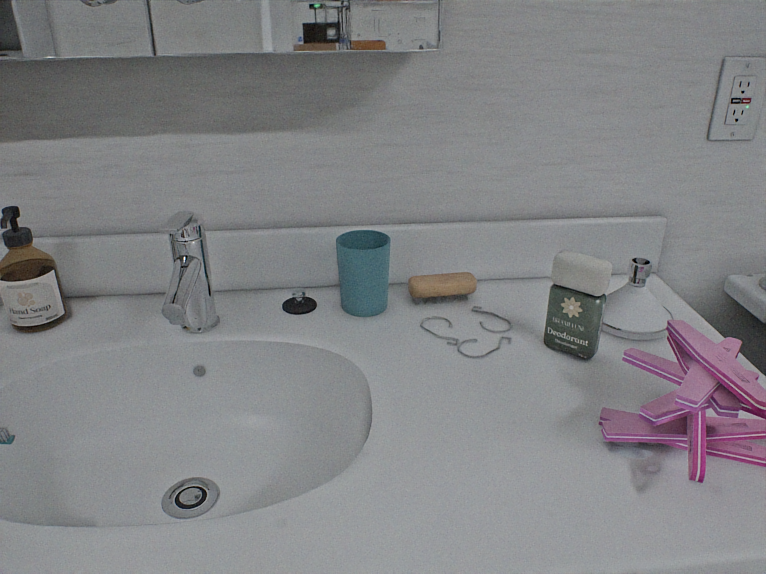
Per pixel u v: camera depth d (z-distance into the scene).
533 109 0.875
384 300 0.867
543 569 0.498
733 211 0.971
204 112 0.837
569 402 0.693
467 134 0.882
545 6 0.816
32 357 0.775
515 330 0.832
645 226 0.947
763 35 0.856
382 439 0.640
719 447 0.609
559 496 0.569
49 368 0.770
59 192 0.867
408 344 0.802
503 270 0.959
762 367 1.113
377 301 0.857
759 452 0.602
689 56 0.860
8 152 0.836
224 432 0.843
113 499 0.744
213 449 0.821
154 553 0.513
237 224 0.910
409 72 0.838
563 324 0.763
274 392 0.842
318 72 0.828
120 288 0.916
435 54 0.831
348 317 0.864
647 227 0.948
